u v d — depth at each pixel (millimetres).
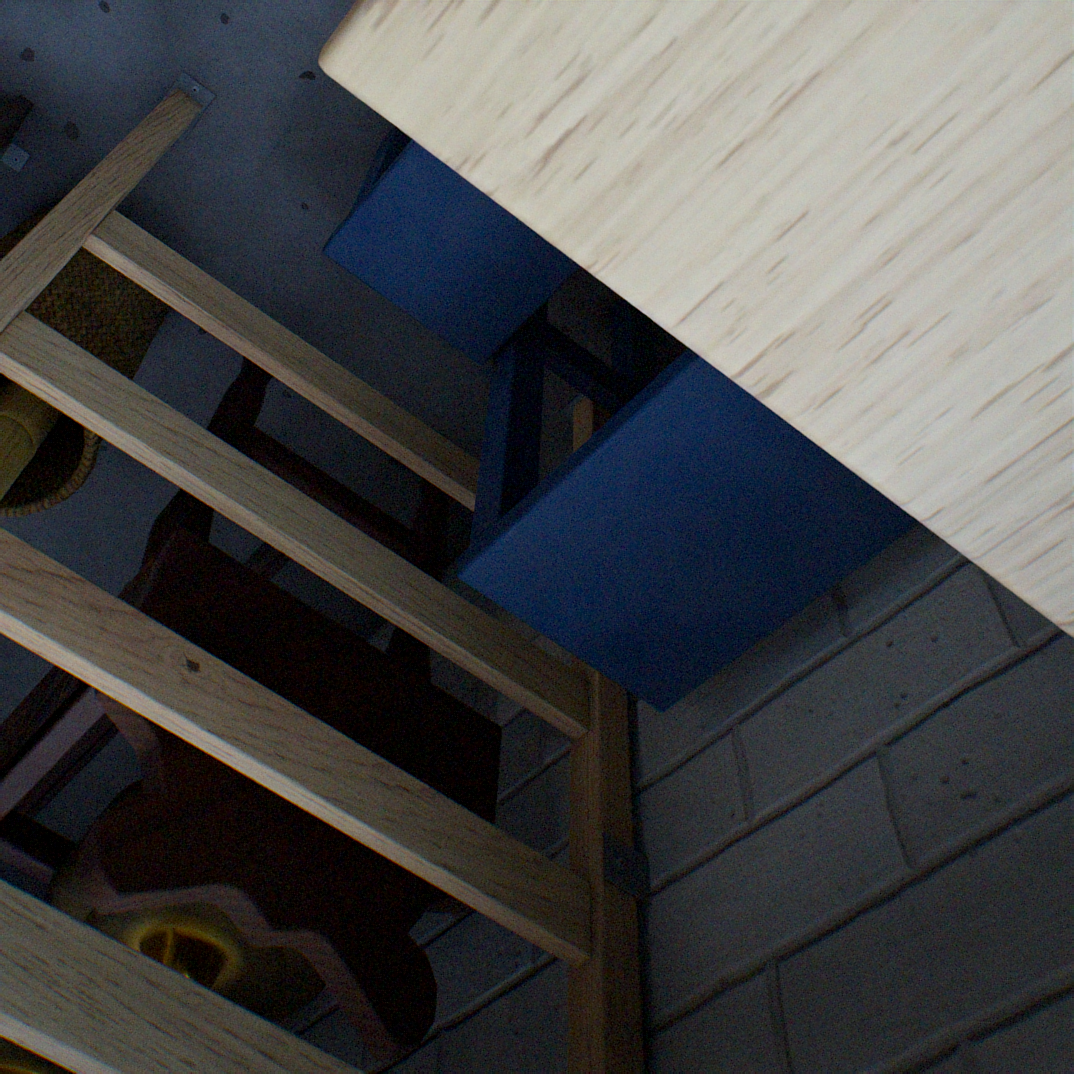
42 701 797
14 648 1425
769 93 116
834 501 638
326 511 782
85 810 1555
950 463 133
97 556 1344
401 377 1193
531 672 799
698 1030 612
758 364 130
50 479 994
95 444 933
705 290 126
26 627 573
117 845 592
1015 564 139
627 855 716
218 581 765
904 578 697
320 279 1148
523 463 763
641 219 123
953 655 629
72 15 1047
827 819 630
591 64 116
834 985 562
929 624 657
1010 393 129
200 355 1203
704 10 112
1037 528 137
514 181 122
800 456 627
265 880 632
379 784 644
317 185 1102
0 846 785
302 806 615
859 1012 542
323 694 753
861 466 135
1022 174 117
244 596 770
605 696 820
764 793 680
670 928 675
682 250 124
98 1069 456
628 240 124
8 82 1082
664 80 116
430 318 883
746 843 667
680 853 707
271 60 1049
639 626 693
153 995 486
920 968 531
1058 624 143
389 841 622
